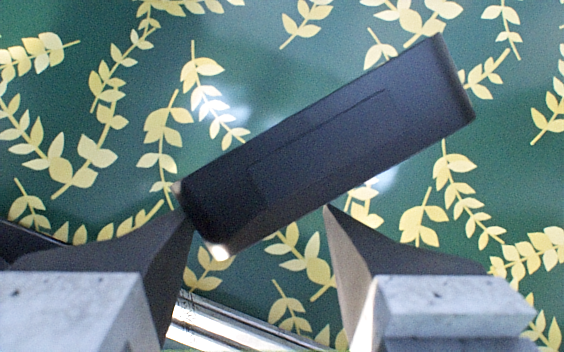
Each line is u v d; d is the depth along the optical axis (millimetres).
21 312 57
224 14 278
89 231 263
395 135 99
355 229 101
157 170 267
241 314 254
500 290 69
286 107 272
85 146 268
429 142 102
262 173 98
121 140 269
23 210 263
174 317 234
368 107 97
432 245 265
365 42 278
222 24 277
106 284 64
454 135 272
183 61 274
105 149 268
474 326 65
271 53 276
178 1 278
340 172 102
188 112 271
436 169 270
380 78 97
